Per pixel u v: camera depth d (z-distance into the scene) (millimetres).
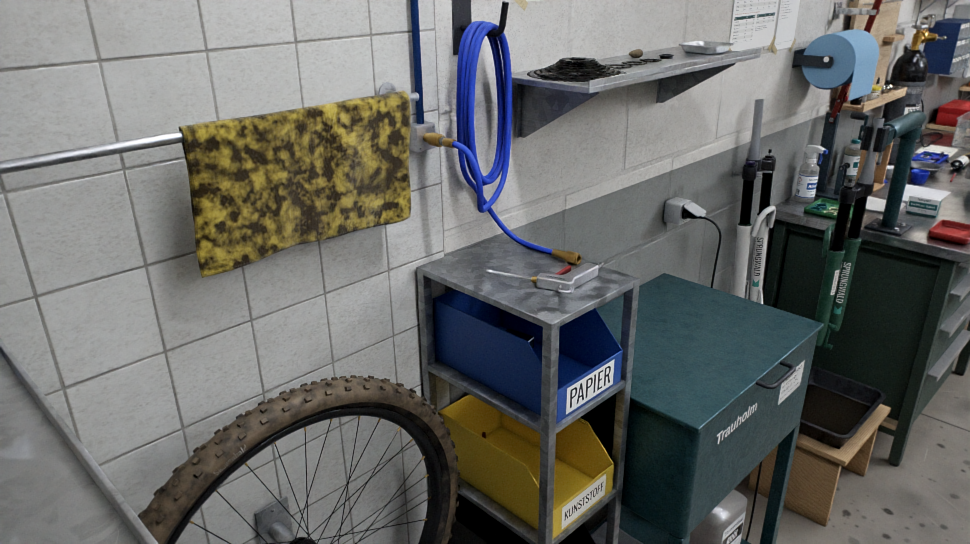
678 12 1908
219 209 1042
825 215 2610
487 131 1521
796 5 2388
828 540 2358
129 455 1149
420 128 1343
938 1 3482
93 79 959
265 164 1072
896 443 2659
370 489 1577
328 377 1400
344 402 1229
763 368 1628
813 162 2716
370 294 1416
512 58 1512
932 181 3006
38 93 919
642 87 1887
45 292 992
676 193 2177
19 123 913
